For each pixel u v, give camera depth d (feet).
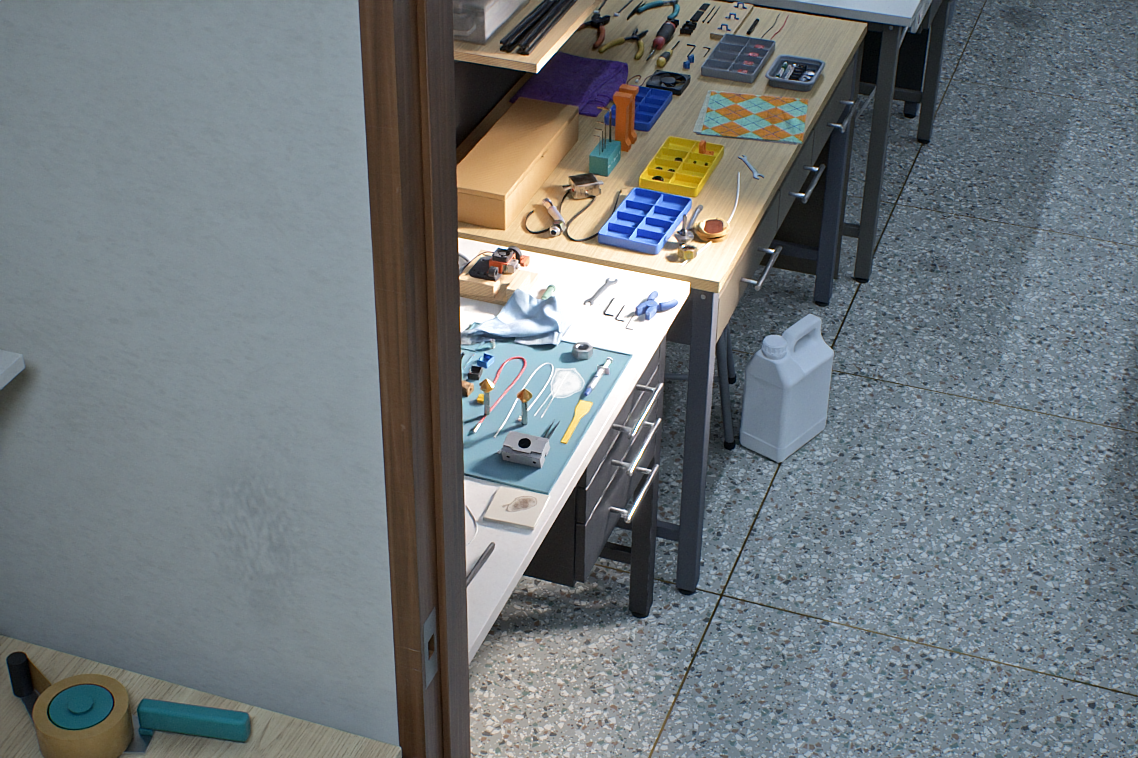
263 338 6.279
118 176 6.119
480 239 11.146
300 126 5.746
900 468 13.368
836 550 12.572
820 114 13.113
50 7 5.841
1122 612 12.064
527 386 9.754
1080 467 13.402
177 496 6.858
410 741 7.097
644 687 11.426
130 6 5.729
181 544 6.994
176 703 6.888
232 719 6.821
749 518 12.858
